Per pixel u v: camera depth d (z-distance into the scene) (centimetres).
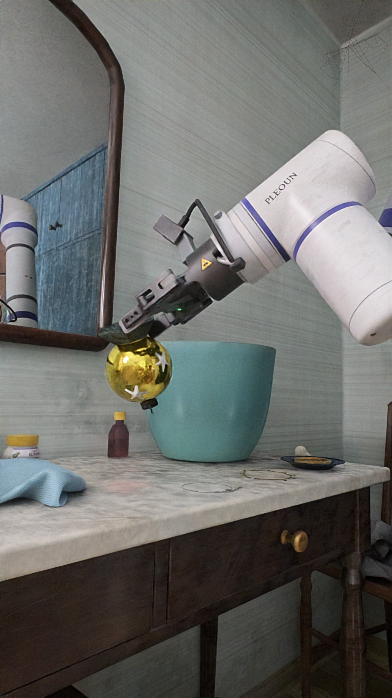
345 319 50.1
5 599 40.1
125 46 112.3
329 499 80.6
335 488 75.3
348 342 181.7
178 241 61.7
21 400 88.2
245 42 148.6
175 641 112.0
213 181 132.7
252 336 141.5
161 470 79.1
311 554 75.4
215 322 129.6
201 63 132.2
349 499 85.8
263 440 142.4
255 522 65.5
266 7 159.0
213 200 132.2
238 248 55.4
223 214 56.8
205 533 58.2
